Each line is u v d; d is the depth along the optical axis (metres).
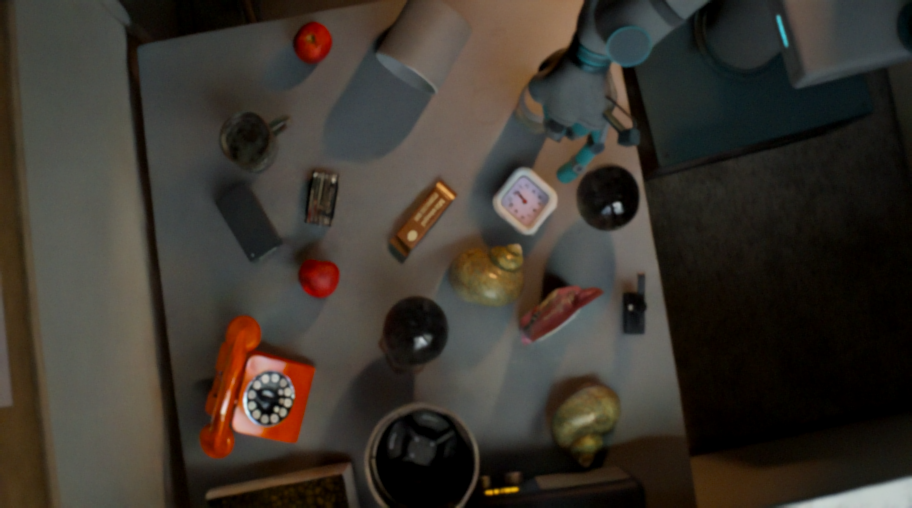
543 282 1.544
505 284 1.478
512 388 1.517
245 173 1.601
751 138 2.003
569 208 1.563
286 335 1.550
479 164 1.583
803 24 1.426
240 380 1.463
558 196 1.567
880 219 2.250
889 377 2.182
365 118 1.606
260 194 1.593
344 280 1.561
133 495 1.338
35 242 1.146
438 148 1.591
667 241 2.271
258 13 2.423
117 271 1.451
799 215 2.263
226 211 1.551
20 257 1.055
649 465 1.483
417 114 1.603
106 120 1.516
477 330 1.536
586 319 1.530
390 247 1.567
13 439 0.953
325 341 1.545
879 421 2.010
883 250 2.236
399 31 1.525
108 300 1.386
